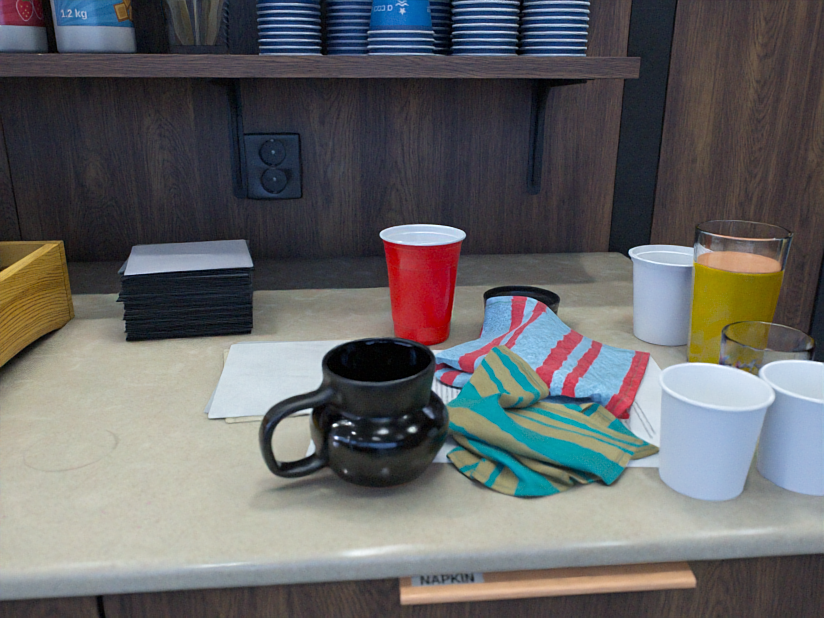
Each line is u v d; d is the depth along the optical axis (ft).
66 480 1.800
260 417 2.115
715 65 3.738
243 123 3.619
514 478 1.802
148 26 3.439
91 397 2.246
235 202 3.741
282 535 1.595
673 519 1.657
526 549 1.572
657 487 1.783
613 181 3.886
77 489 1.763
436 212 3.853
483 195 3.846
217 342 2.692
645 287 2.645
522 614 1.712
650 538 1.600
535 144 3.746
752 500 1.731
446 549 1.561
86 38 2.678
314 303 3.134
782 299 4.202
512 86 3.680
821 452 1.706
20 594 1.487
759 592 1.756
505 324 2.653
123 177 3.650
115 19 2.708
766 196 3.992
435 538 1.587
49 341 2.694
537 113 3.693
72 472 1.836
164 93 3.541
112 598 1.595
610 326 2.875
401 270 2.567
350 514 1.670
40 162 3.591
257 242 3.818
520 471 1.775
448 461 1.893
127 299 2.660
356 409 1.691
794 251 4.112
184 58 2.635
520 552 1.570
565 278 3.516
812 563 1.742
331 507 1.696
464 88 3.661
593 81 3.708
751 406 1.785
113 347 2.640
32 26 2.720
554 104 3.728
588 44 3.647
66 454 1.920
